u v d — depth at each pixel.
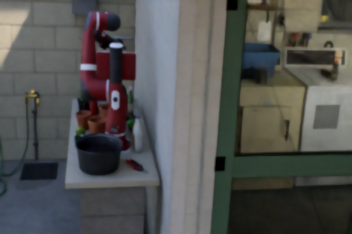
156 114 3.317
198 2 2.413
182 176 2.666
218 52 2.466
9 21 4.616
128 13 4.778
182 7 2.398
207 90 2.534
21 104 4.864
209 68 2.489
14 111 4.872
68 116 4.978
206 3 2.421
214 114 2.560
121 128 3.288
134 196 3.043
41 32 4.695
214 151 2.623
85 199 2.994
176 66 2.481
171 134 2.646
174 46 2.577
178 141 2.602
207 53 2.493
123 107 3.281
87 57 3.279
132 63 3.231
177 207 2.716
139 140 3.300
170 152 2.683
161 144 3.068
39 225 4.011
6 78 4.766
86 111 3.647
